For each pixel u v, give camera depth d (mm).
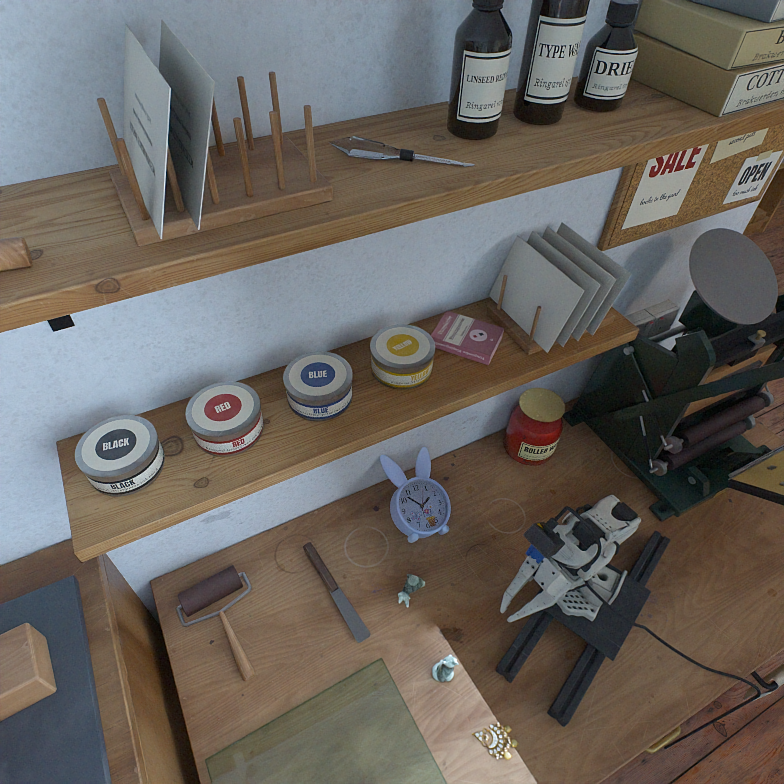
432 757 830
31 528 787
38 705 669
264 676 899
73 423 702
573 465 1187
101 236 446
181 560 1010
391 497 1126
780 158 1024
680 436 1066
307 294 740
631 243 1010
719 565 1042
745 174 1004
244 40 511
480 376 798
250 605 975
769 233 3313
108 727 671
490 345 812
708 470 1110
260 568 1020
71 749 640
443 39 597
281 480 696
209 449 687
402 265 785
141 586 1006
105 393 695
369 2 539
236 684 890
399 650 930
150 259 427
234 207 453
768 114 648
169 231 440
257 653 922
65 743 644
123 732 668
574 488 1149
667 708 880
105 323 632
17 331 591
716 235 987
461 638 945
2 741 644
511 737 849
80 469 633
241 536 1049
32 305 397
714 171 956
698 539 1077
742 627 967
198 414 683
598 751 839
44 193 489
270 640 936
